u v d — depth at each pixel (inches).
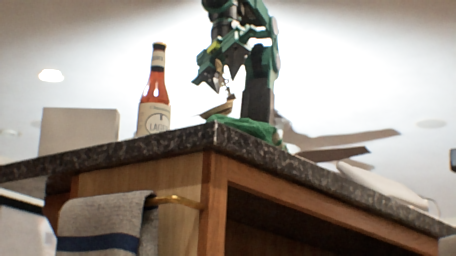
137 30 195.83
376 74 212.74
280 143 63.31
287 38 195.96
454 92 220.92
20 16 191.34
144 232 53.88
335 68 210.64
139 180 58.35
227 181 56.26
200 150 55.61
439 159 275.22
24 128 266.59
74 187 62.11
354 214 66.95
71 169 61.67
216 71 73.88
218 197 54.93
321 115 242.38
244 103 83.32
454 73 209.32
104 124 68.74
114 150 59.38
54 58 213.25
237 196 66.12
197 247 53.87
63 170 62.13
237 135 55.99
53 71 220.96
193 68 215.21
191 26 192.57
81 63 215.52
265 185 58.83
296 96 229.64
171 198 52.72
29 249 299.13
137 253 53.64
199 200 54.74
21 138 276.43
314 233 77.17
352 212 66.77
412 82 216.25
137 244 52.52
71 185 62.39
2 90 236.06
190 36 197.57
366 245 81.16
